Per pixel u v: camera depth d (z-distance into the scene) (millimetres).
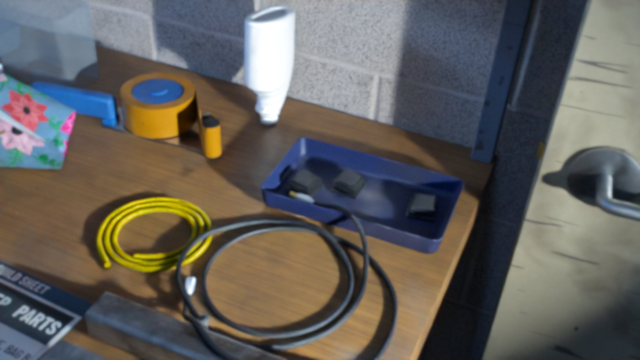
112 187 933
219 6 1120
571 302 925
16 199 902
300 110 1115
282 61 1005
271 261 837
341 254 845
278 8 998
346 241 864
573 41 923
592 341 951
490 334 1005
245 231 877
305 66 1117
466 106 1039
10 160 917
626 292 887
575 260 885
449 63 1013
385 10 1008
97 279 798
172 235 864
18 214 879
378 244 872
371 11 1018
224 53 1168
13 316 748
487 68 993
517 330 983
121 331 698
